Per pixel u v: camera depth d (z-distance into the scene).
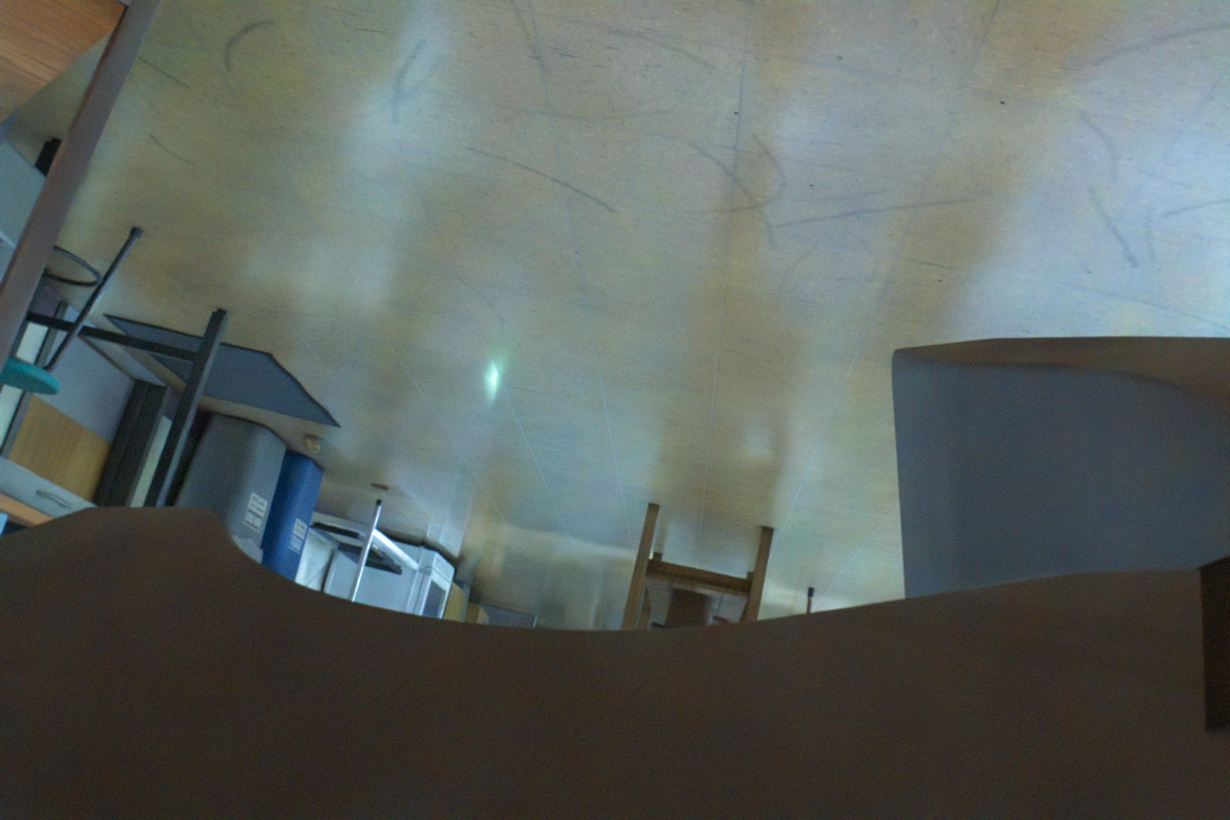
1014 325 2.448
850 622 0.056
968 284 2.320
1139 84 1.633
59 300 3.990
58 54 1.112
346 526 6.138
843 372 2.914
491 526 6.152
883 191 2.063
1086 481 0.096
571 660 0.055
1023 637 0.053
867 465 3.607
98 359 4.533
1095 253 2.096
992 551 0.109
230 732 0.050
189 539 0.080
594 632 0.057
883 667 0.052
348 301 3.267
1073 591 0.056
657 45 1.812
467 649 0.057
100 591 0.071
